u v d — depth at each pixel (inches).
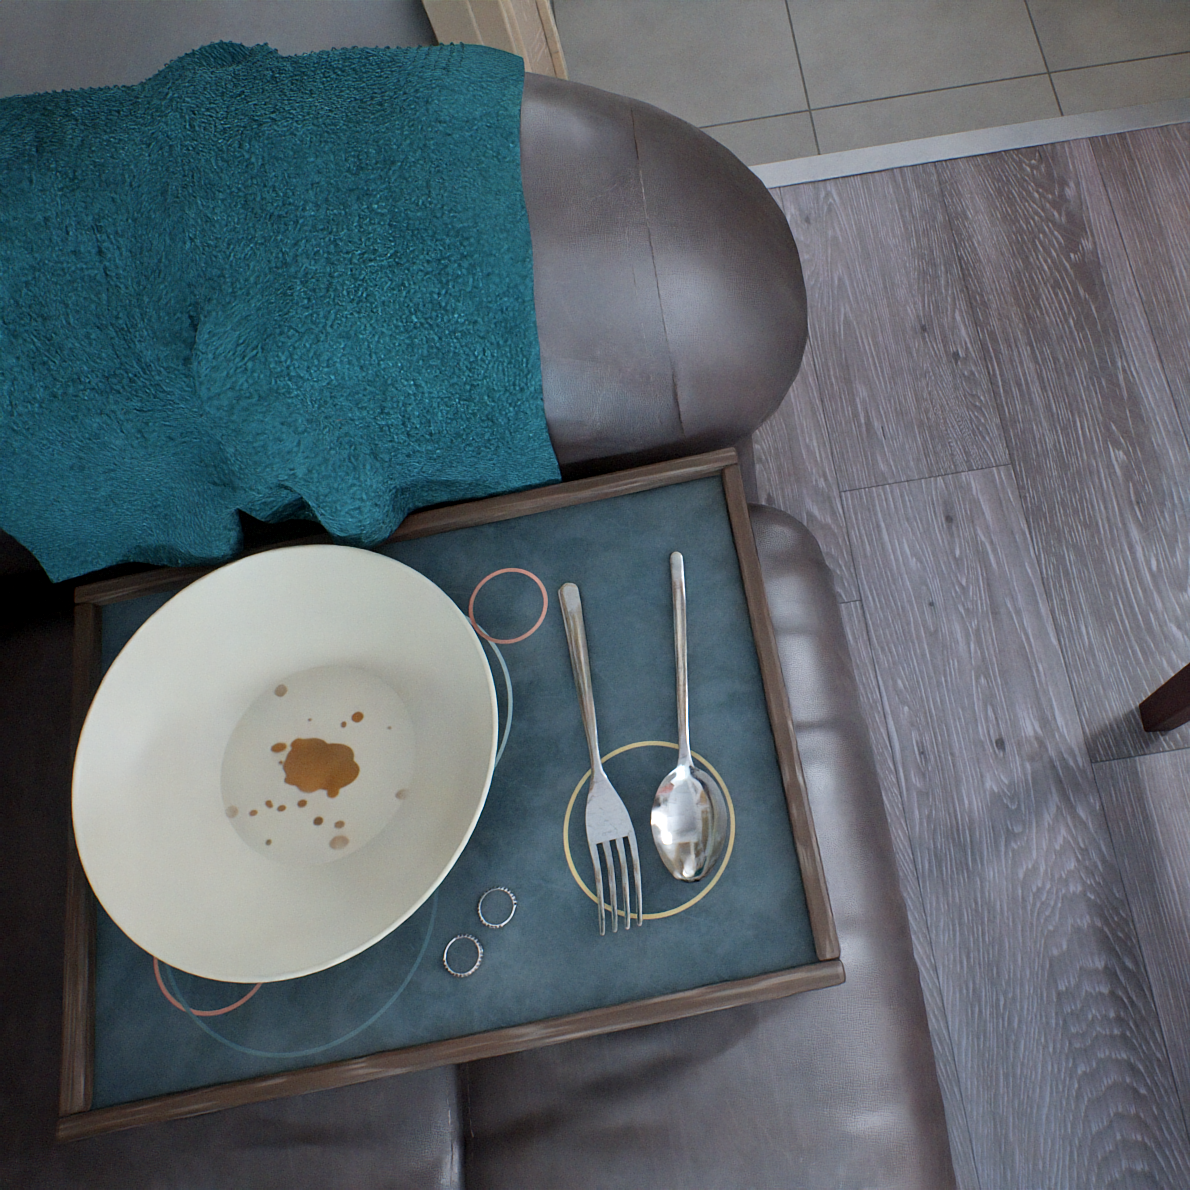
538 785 22.70
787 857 21.74
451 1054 20.74
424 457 22.91
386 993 21.60
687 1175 21.33
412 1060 20.76
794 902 21.44
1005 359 48.02
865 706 43.17
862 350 48.52
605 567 24.21
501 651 23.77
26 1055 23.04
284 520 24.11
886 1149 21.84
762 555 26.36
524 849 22.29
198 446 22.07
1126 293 48.82
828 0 55.29
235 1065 21.41
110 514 23.10
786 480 46.60
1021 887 40.65
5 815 24.84
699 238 24.21
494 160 21.98
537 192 22.32
